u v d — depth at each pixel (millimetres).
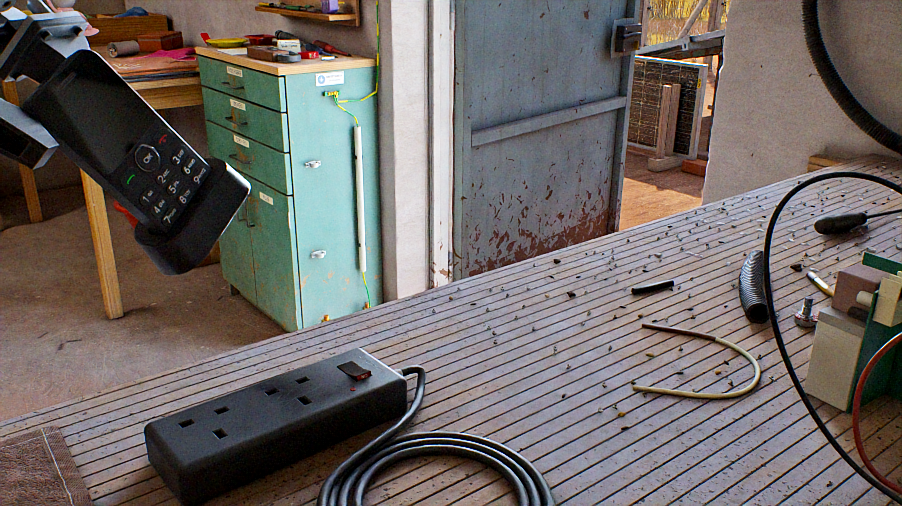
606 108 2937
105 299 2633
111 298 2628
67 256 3203
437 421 506
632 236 837
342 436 479
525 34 2508
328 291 2384
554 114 2689
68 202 3893
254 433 443
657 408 521
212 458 424
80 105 428
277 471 457
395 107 2236
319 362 520
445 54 2275
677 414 514
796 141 1286
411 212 2391
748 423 505
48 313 2698
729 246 809
